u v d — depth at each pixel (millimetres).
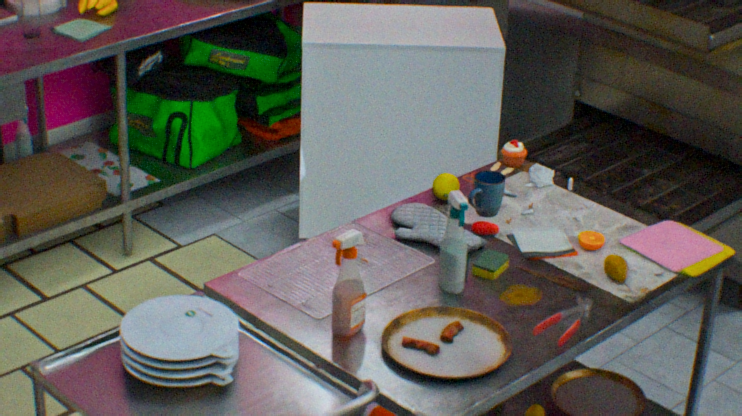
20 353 4806
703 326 3848
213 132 5607
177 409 3008
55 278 5281
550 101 5458
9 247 5006
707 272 3678
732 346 4999
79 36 5053
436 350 3259
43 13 5279
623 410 4033
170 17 5279
